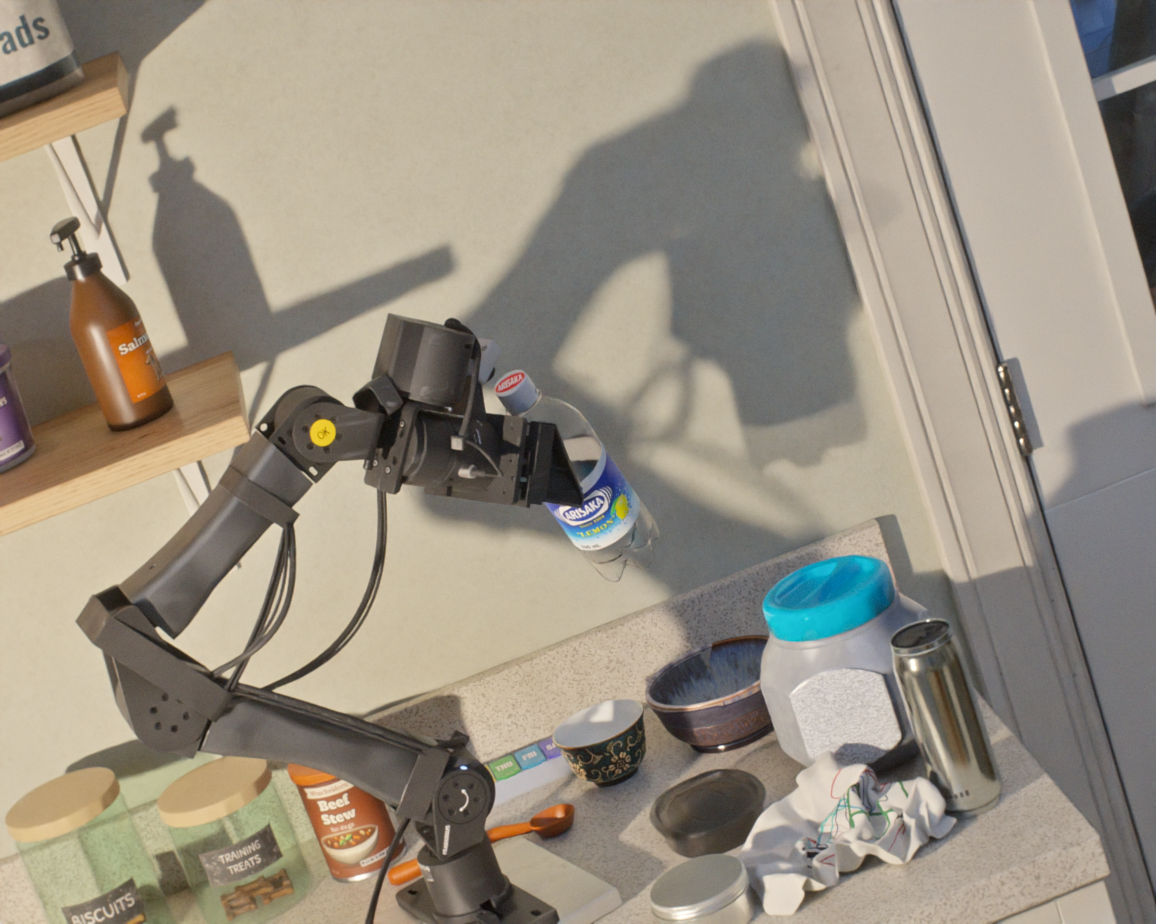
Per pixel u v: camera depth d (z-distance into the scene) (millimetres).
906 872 2244
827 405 2705
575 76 2587
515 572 2697
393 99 2566
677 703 2638
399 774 2317
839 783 2346
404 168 2583
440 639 2702
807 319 2681
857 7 2601
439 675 2711
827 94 2610
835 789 2348
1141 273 2713
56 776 2675
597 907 2344
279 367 2611
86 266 2413
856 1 2600
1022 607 2773
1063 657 2797
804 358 2690
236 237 2574
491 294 2626
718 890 2240
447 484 2316
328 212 2582
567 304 2640
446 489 2321
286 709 2288
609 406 2671
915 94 2643
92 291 2417
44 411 2586
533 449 2344
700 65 2603
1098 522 2781
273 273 2588
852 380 2703
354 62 2552
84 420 2534
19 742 2661
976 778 2277
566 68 2584
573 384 2660
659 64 2597
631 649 2714
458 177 2593
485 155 2592
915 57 2634
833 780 2348
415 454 2270
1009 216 2687
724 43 2602
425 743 2316
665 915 2248
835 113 2615
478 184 2598
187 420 2404
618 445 2682
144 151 2542
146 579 2232
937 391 2702
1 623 2629
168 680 2225
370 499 2656
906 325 2679
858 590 2373
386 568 2676
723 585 2713
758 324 2674
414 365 2269
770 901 2253
